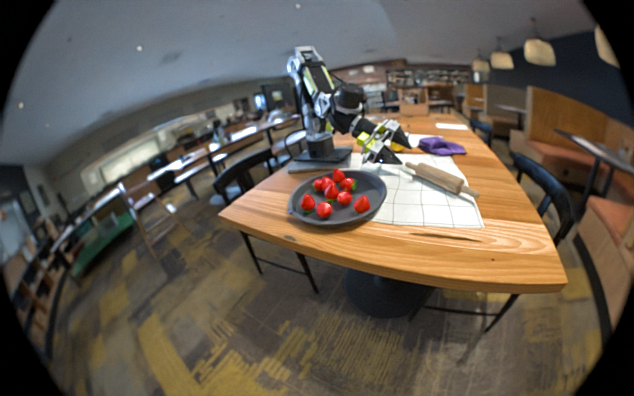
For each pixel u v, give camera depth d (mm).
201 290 1065
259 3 1851
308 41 4555
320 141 636
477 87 3612
